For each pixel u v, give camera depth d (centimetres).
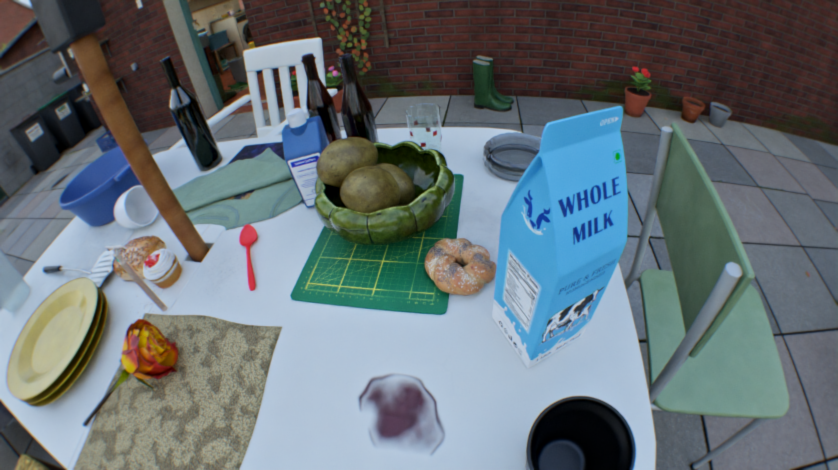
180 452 29.5
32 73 311.6
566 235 23.1
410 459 29.7
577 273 25.2
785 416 73.6
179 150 89.4
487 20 225.4
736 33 180.0
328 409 33.9
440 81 267.2
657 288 70.3
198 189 68.4
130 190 56.0
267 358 38.6
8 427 81.7
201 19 448.2
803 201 149.5
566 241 23.3
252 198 63.2
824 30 144.1
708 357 56.1
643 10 193.5
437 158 50.3
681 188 46.7
